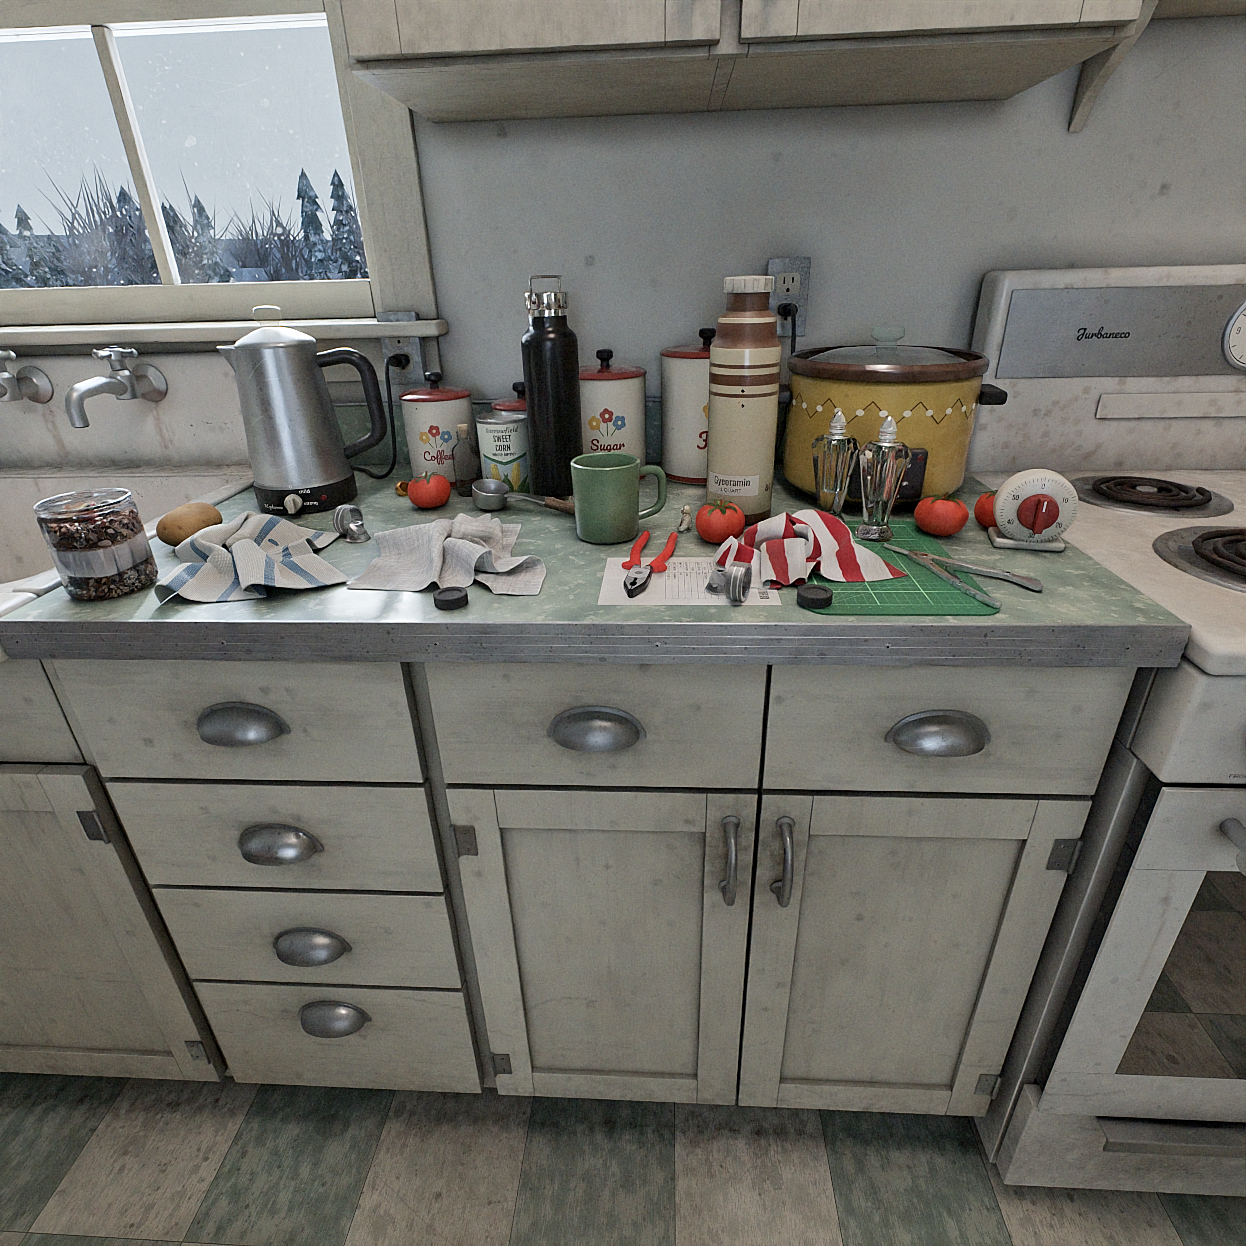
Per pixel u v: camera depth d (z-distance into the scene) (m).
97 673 0.748
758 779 0.760
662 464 1.101
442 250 1.094
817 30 0.699
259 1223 1.006
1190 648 0.629
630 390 1.014
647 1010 0.950
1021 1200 1.009
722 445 0.855
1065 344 1.027
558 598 0.708
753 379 0.811
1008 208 1.028
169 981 0.968
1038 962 0.887
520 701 0.733
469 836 0.818
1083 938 0.815
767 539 0.783
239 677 0.740
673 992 0.931
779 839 0.795
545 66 0.754
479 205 1.065
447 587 0.711
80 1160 1.084
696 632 0.653
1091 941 0.801
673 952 0.897
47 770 0.822
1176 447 1.083
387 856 0.841
